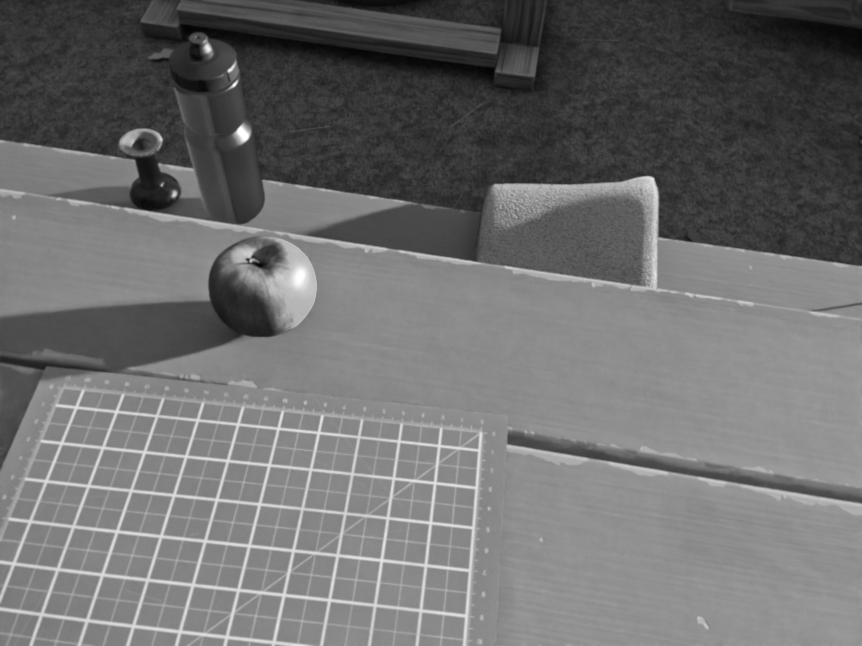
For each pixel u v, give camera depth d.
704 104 1.888
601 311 0.607
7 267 0.610
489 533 0.500
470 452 0.531
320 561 0.487
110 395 0.545
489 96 1.879
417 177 1.725
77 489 0.508
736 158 1.790
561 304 0.609
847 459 0.545
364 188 1.702
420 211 1.071
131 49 1.924
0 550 0.484
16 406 0.546
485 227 1.011
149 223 0.639
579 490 0.526
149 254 0.622
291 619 0.468
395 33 1.871
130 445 0.525
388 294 0.609
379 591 0.478
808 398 0.570
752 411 0.563
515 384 0.568
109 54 1.911
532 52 1.911
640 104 1.880
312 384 0.562
